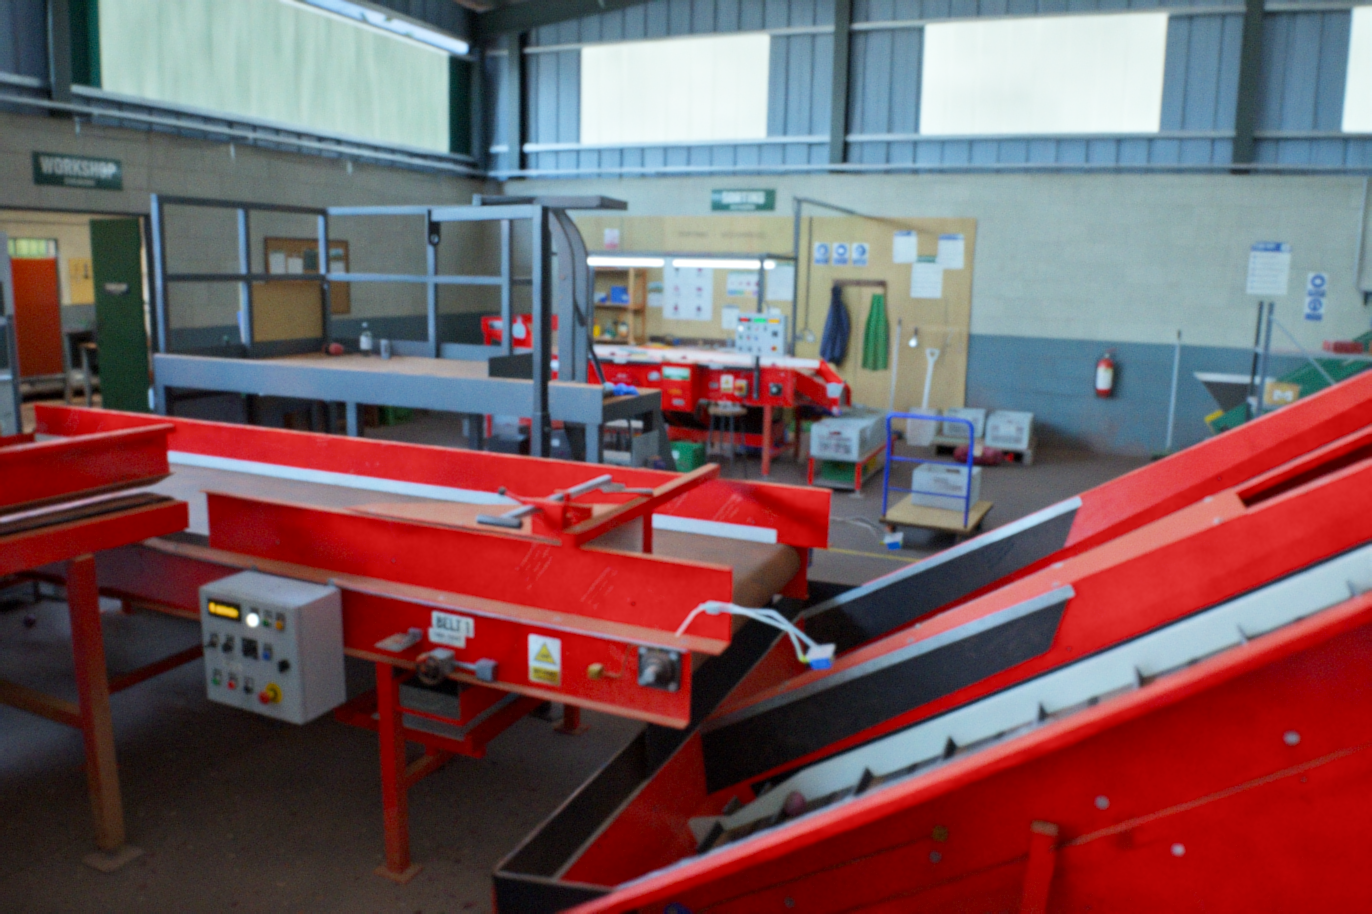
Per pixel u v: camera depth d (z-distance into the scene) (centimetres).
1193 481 323.2
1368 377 299.5
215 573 301.9
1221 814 184.4
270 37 938.3
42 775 334.9
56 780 332.1
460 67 1219.8
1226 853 188.2
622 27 1185.2
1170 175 970.1
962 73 1042.9
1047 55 1007.0
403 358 622.8
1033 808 201.6
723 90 1148.2
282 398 635.2
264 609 264.4
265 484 403.7
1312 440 306.9
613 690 251.1
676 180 1176.4
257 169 935.3
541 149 1242.1
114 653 444.8
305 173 993.4
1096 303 1017.0
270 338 612.8
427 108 1168.7
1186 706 186.7
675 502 346.6
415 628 273.4
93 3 764.2
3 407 687.7
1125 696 161.8
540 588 261.5
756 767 284.1
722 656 298.5
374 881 285.2
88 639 273.7
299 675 264.0
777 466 927.5
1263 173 947.0
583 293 522.3
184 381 528.0
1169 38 960.0
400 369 556.4
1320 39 908.7
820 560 625.4
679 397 861.8
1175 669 218.3
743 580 294.2
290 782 339.0
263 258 954.0
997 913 208.7
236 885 280.0
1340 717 176.1
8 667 423.8
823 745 274.5
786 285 1142.3
